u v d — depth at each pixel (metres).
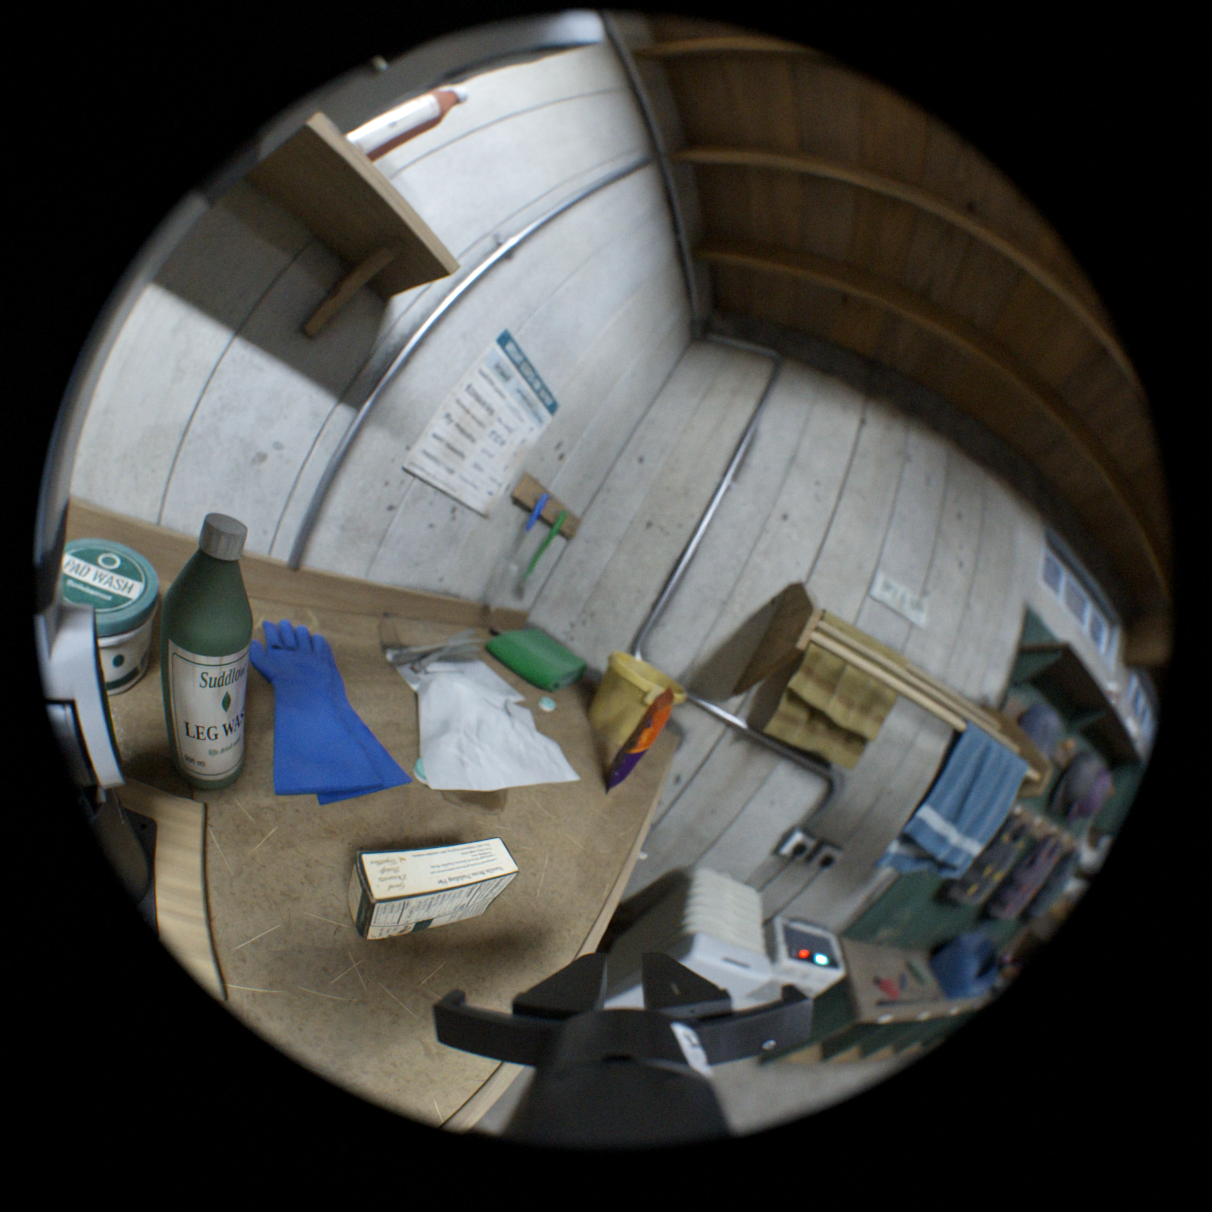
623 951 0.573
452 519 0.657
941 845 0.283
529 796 0.358
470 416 0.554
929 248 0.293
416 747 0.325
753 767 0.810
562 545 1.111
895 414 0.818
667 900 0.683
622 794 0.464
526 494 0.797
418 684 0.451
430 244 0.184
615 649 1.010
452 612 0.761
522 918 0.179
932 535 0.730
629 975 0.452
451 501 0.632
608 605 1.044
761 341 1.036
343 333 0.280
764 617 0.886
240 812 0.100
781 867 0.696
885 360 0.826
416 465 0.511
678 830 0.833
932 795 0.347
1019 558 0.562
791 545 0.894
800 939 0.501
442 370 0.456
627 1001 0.350
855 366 0.891
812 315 0.877
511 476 0.738
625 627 1.013
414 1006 0.058
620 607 1.030
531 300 0.504
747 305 1.021
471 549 0.752
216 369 0.151
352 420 0.357
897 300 0.498
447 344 0.433
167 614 0.071
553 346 0.626
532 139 0.215
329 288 0.218
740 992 0.290
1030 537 0.539
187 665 0.080
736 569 0.937
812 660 0.694
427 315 0.369
